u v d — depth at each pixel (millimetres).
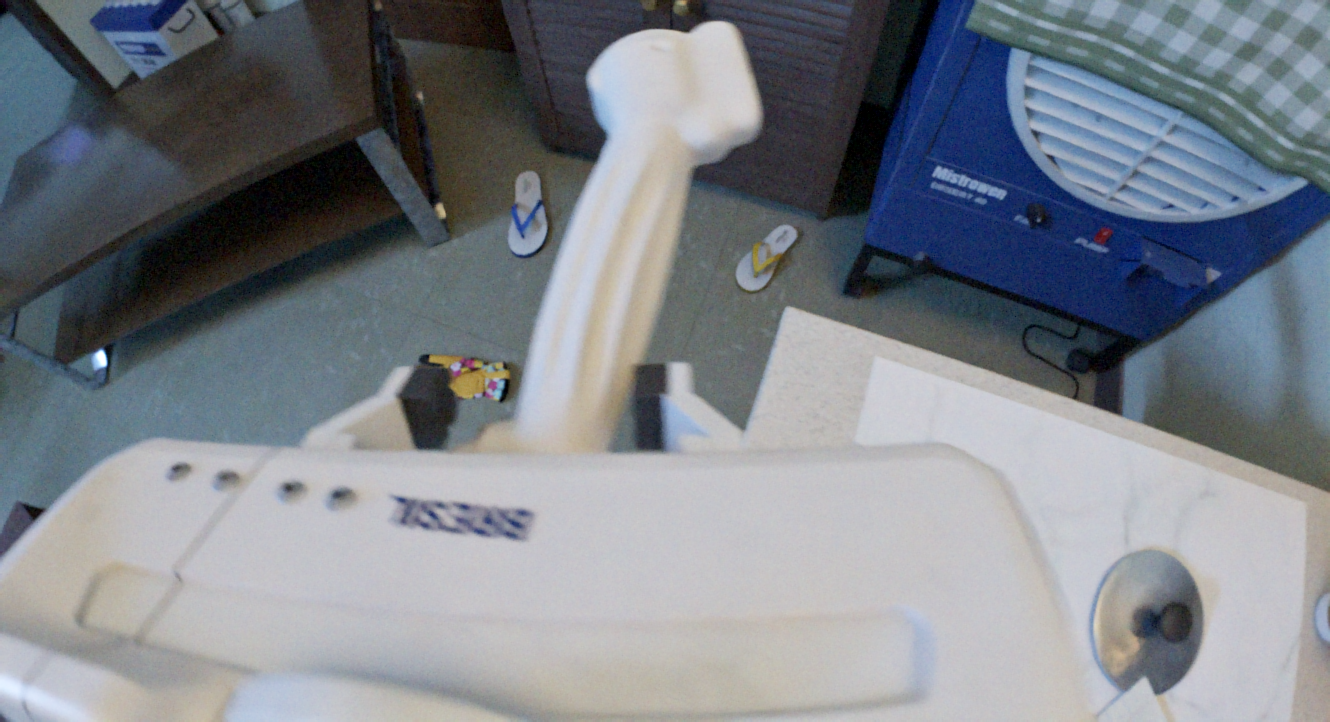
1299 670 279
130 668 58
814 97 1020
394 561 87
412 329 1302
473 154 1511
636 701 70
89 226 961
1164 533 343
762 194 1321
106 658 60
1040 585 76
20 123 1961
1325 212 513
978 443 386
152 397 1272
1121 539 346
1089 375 1155
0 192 1749
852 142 1455
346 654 74
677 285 1307
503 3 1049
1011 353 1191
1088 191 711
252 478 103
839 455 107
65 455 1214
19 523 1022
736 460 107
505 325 1291
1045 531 355
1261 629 299
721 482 102
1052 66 583
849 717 63
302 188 1302
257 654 72
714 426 128
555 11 1035
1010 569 79
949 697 63
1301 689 273
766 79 1020
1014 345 1198
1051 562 346
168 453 109
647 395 142
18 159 1121
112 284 1239
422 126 1533
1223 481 352
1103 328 960
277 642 75
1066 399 394
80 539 84
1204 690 290
